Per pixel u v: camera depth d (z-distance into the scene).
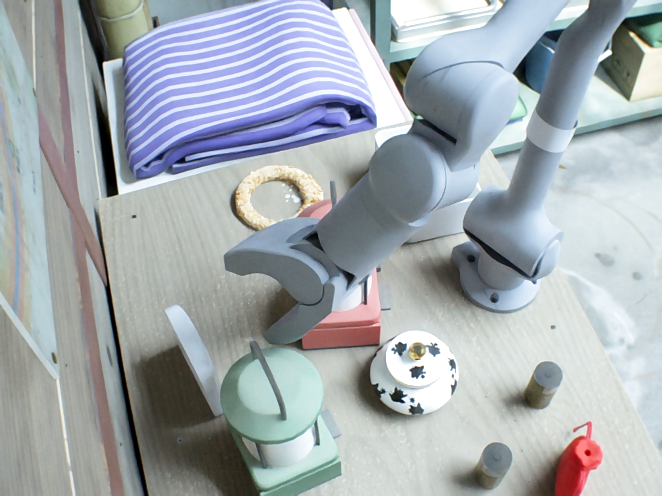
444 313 0.940
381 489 0.809
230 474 0.824
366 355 0.909
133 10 1.531
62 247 0.763
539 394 0.827
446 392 0.838
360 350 0.913
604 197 2.069
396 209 0.592
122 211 1.056
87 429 0.647
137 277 0.988
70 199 0.865
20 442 0.446
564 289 0.953
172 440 0.850
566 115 0.737
